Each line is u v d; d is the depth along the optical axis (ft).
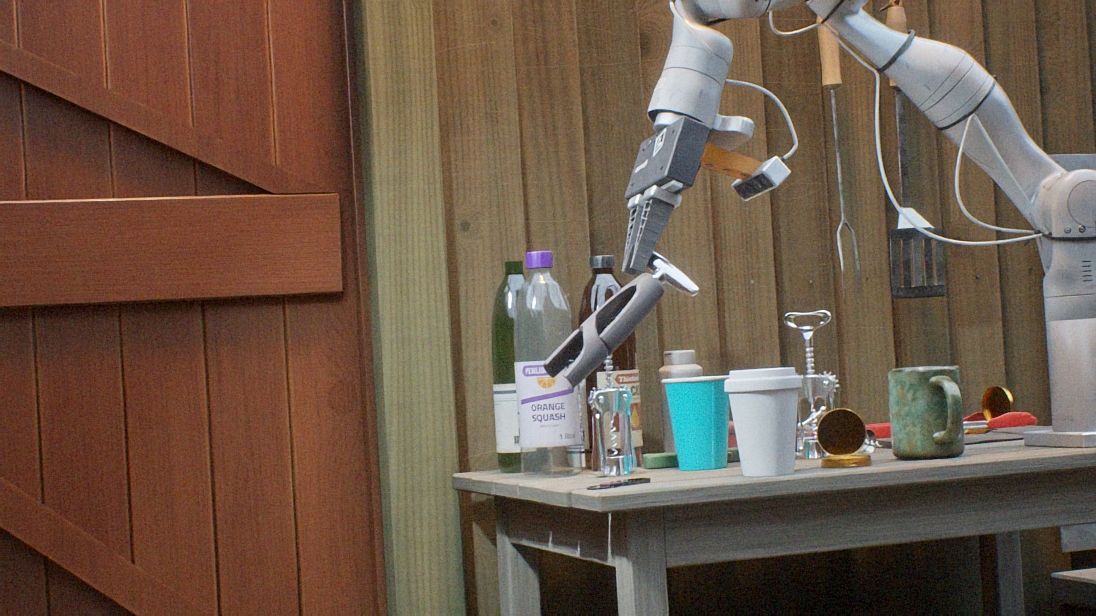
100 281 7.848
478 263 8.330
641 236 6.405
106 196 7.943
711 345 8.684
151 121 7.954
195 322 8.052
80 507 7.849
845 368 8.961
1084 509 7.308
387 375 8.068
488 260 8.340
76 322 7.877
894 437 7.274
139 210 7.918
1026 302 9.318
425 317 8.138
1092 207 7.449
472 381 8.305
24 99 7.842
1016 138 7.598
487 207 8.348
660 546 6.658
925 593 9.053
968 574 9.152
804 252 8.892
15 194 7.812
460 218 8.320
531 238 8.431
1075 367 7.462
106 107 7.891
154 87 8.034
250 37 8.190
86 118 7.928
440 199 8.186
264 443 8.134
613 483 6.715
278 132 8.216
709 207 8.707
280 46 8.236
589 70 8.563
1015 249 9.316
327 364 8.247
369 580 8.271
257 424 8.126
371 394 8.220
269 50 8.234
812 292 8.893
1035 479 7.235
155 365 7.984
